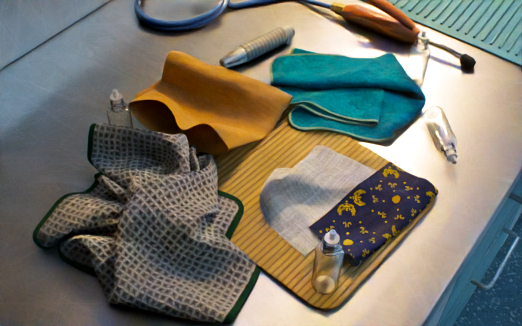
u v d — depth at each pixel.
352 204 0.722
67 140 0.800
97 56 0.913
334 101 0.842
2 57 0.883
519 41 0.953
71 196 0.710
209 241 0.659
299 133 0.808
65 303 0.644
